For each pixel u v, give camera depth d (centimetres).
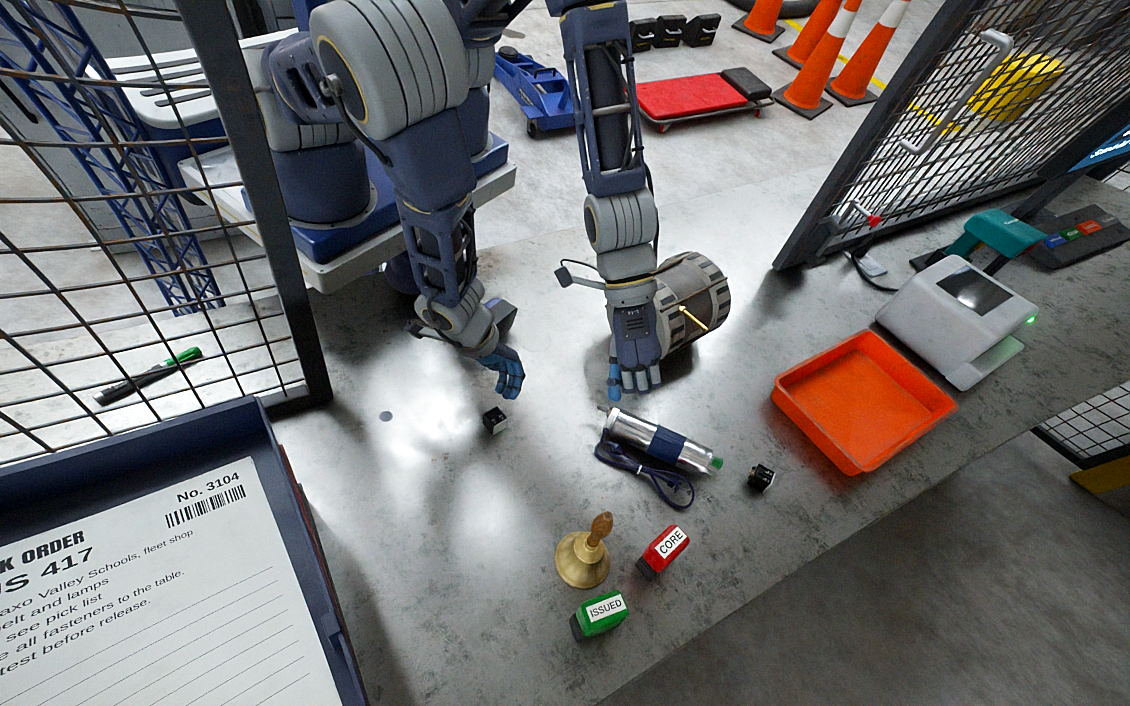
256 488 61.5
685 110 346.0
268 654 52.9
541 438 95.8
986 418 117.0
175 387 90.2
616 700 160.5
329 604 51.7
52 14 172.1
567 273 73.8
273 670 52.3
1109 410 265.5
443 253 62.2
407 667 72.9
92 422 85.0
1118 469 226.7
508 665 75.0
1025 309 116.9
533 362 105.3
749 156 349.1
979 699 180.4
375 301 107.4
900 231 152.7
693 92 360.9
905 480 104.2
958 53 493.7
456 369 101.3
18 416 84.3
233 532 58.5
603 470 94.3
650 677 165.5
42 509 57.8
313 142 78.1
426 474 88.5
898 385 117.8
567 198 293.7
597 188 65.2
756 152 353.3
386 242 92.3
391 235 92.7
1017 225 129.4
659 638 80.3
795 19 491.2
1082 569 214.3
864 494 100.8
